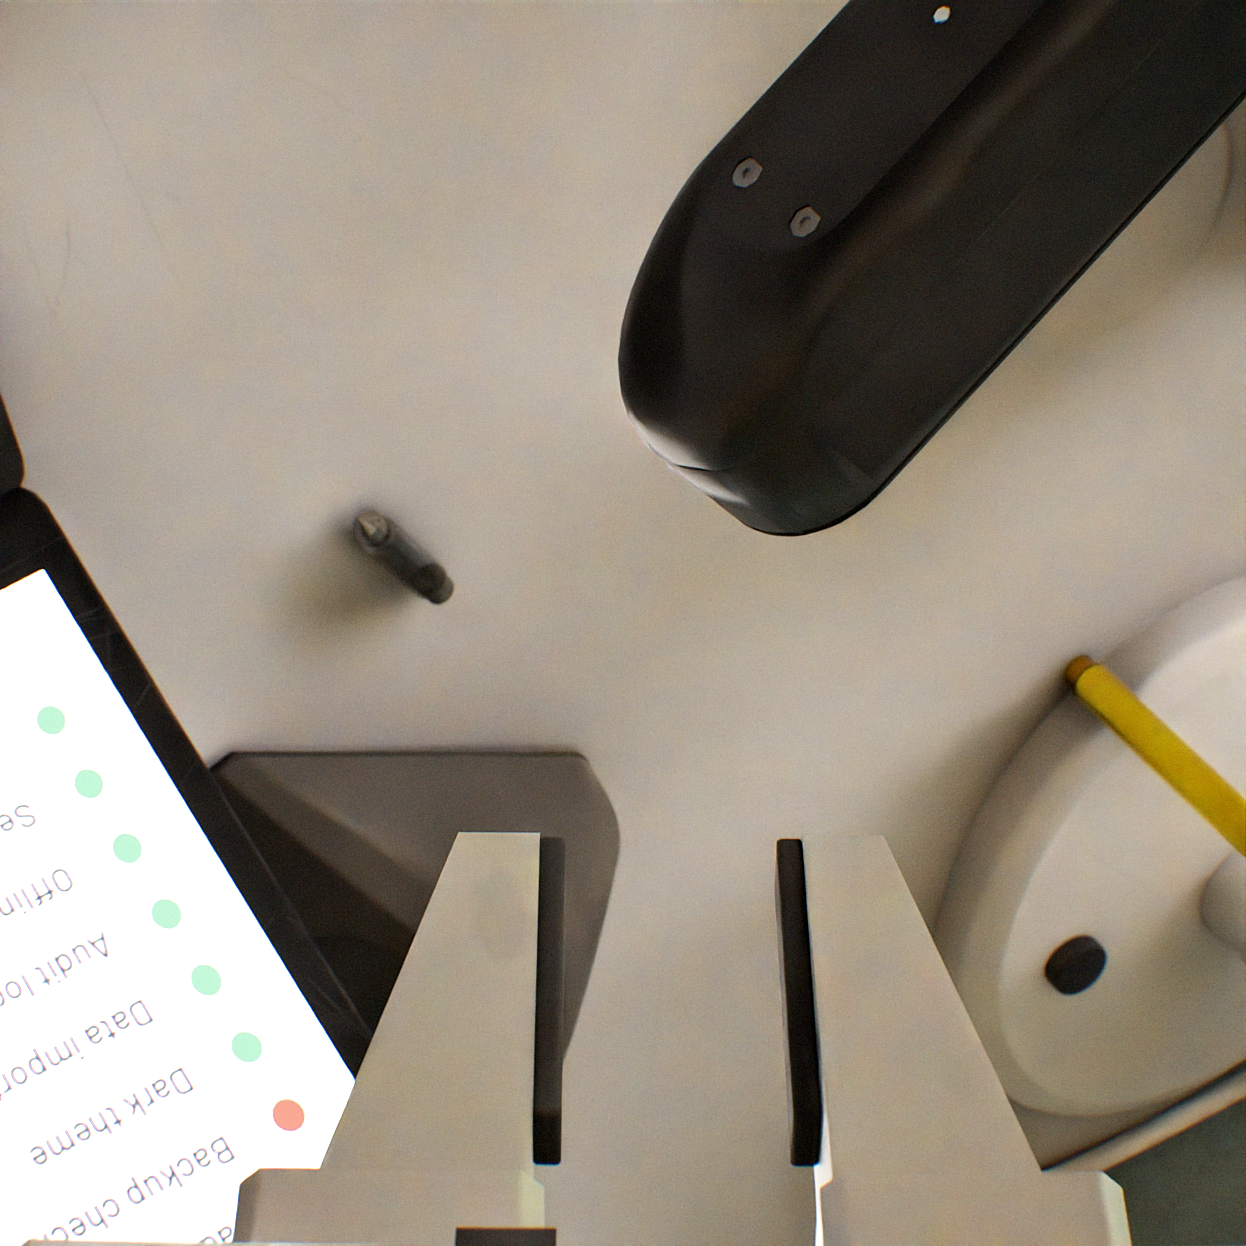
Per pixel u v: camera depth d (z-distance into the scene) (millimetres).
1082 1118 979
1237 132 788
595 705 782
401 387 702
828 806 844
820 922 264
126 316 657
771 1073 892
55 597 640
